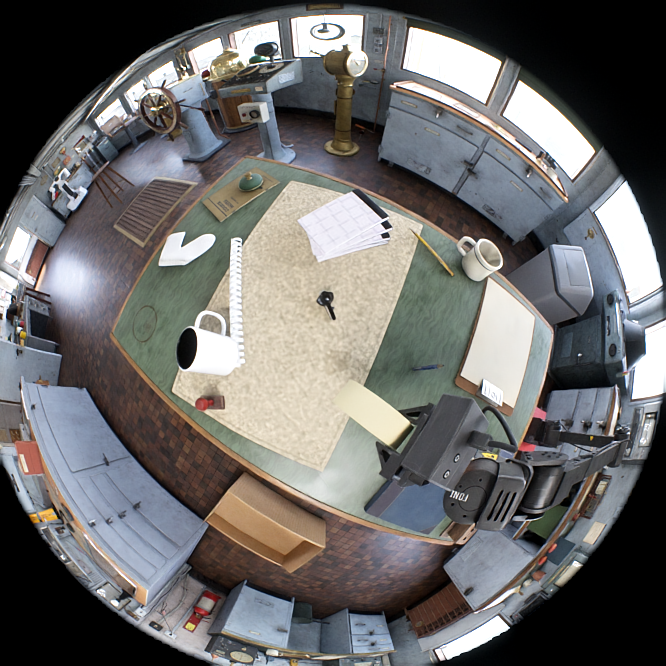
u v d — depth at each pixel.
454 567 0.854
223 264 0.509
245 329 0.480
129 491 0.832
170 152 1.755
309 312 0.484
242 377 0.466
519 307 0.483
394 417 0.256
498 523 0.099
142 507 0.802
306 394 0.460
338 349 0.472
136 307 0.498
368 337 0.475
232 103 1.249
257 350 0.474
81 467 0.591
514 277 1.224
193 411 0.458
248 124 1.671
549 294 0.830
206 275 0.505
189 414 0.457
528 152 0.637
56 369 1.260
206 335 0.380
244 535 1.120
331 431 0.448
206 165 1.630
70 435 0.686
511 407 0.445
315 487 0.432
